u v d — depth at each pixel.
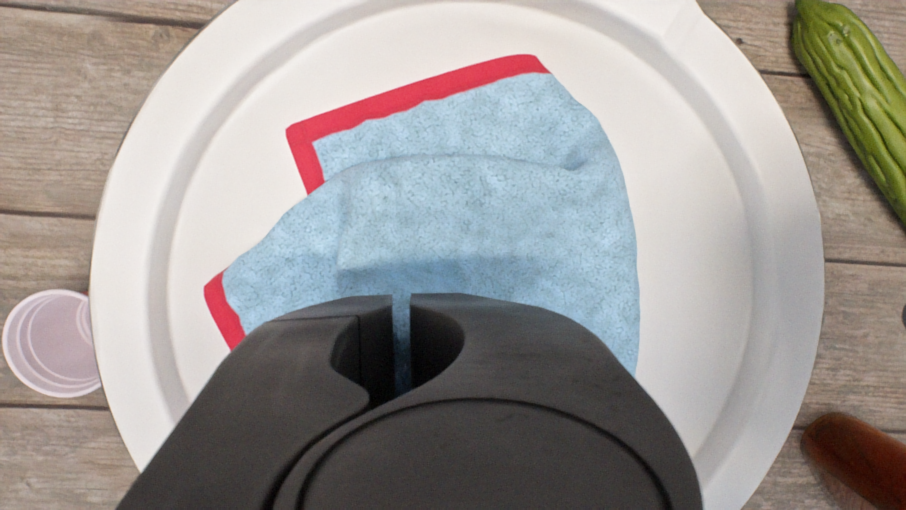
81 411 0.316
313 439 0.068
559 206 0.182
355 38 0.193
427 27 0.194
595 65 0.201
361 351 0.116
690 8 0.183
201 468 0.062
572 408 0.075
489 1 0.194
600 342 0.096
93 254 0.182
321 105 0.195
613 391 0.079
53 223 0.301
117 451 0.321
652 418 0.072
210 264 0.200
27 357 0.266
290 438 0.067
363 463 0.063
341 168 0.196
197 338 0.203
